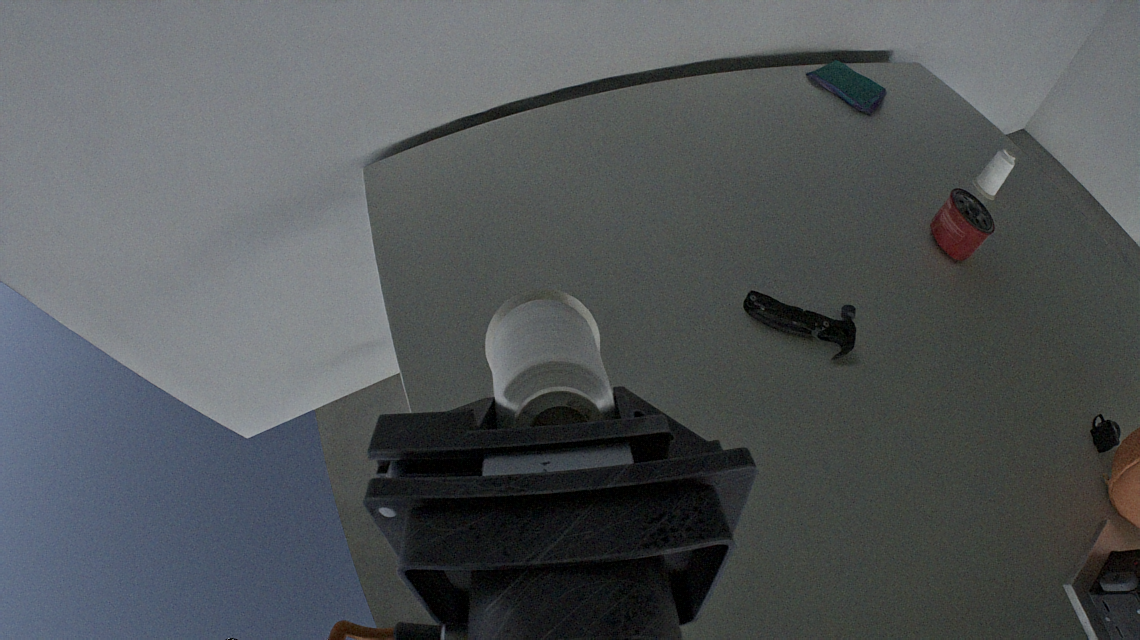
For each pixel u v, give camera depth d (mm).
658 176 646
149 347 739
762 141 694
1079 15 1159
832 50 930
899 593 341
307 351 1051
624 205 616
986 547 345
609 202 620
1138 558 240
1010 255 570
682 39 777
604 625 82
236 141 552
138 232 546
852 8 815
